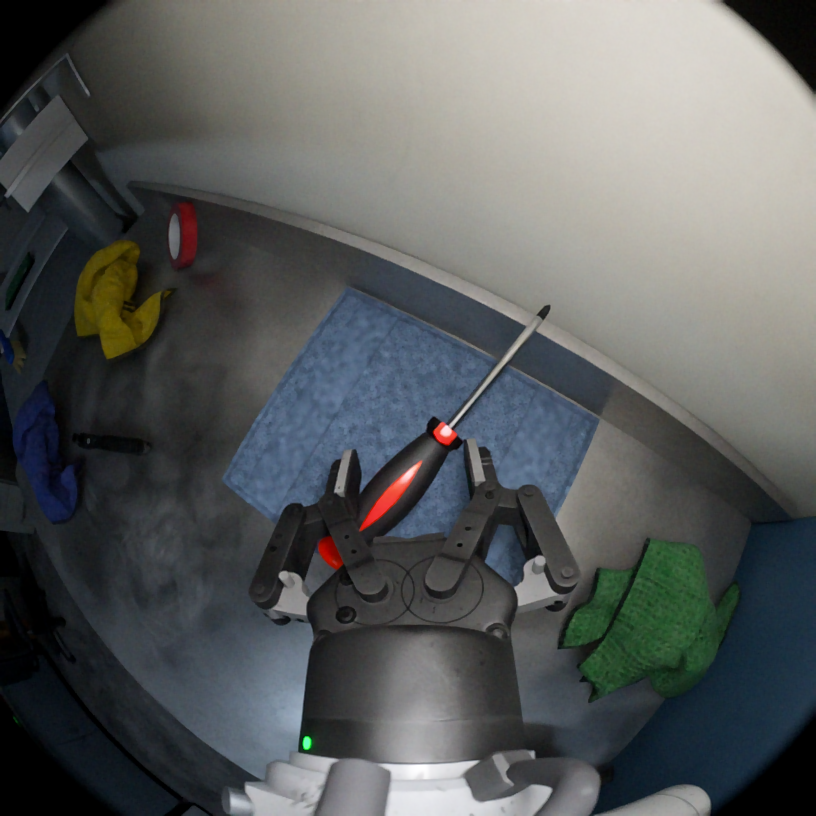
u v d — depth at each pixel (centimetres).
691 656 18.5
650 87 6.6
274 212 30.4
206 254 39.8
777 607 16.4
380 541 15.0
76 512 31.4
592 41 6.1
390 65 11.5
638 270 16.3
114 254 33.3
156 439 33.4
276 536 15.3
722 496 27.6
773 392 14.5
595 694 22.6
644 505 29.1
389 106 14.5
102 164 35.5
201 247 40.3
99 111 18.3
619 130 9.6
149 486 32.1
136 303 37.6
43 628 84.9
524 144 13.4
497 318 27.1
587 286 20.2
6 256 73.4
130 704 89.5
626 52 5.7
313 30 9.8
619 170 11.6
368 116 15.8
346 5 7.8
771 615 16.7
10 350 41.0
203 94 16.3
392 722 6.3
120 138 25.2
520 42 7.8
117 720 82.7
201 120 19.9
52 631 97.4
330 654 8.7
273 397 33.4
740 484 23.2
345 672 7.9
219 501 31.4
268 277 37.7
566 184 14.3
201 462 32.5
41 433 28.9
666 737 17.8
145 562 29.8
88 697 84.5
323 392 33.3
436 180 18.9
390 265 28.3
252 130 20.1
